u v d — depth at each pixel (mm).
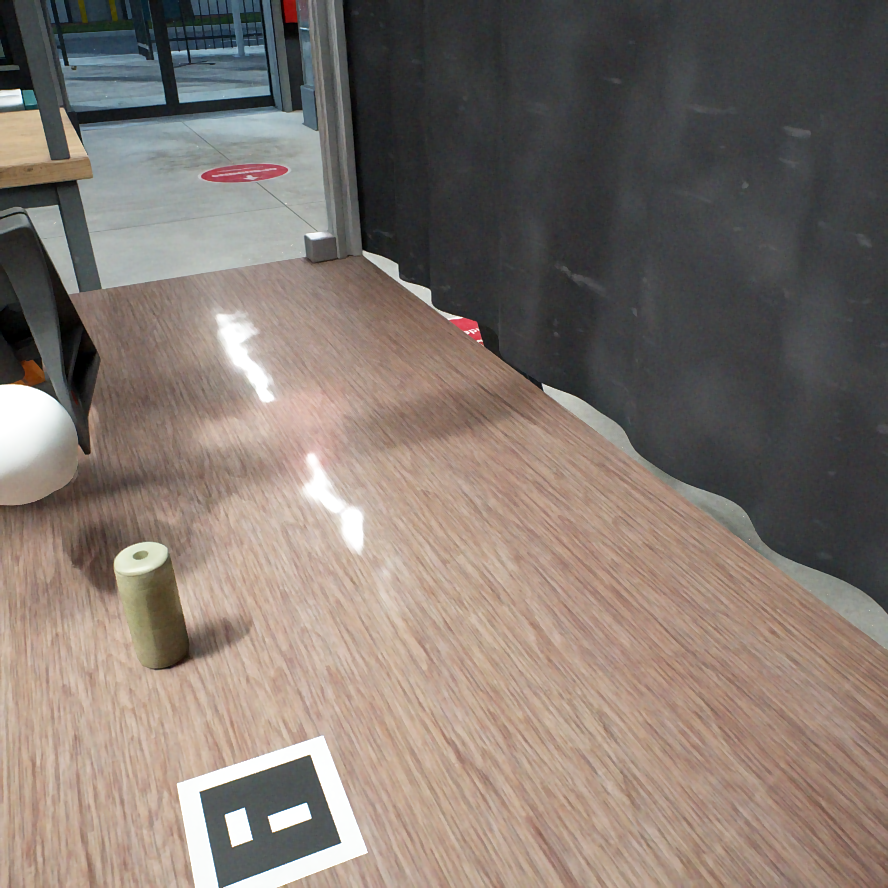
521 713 398
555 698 406
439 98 752
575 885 324
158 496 571
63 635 455
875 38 369
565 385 683
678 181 499
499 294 754
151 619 415
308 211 4777
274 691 415
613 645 435
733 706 398
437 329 810
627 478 572
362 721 397
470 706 403
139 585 405
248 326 832
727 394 518
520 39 612
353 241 1006
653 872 328
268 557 508
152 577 406
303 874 332
